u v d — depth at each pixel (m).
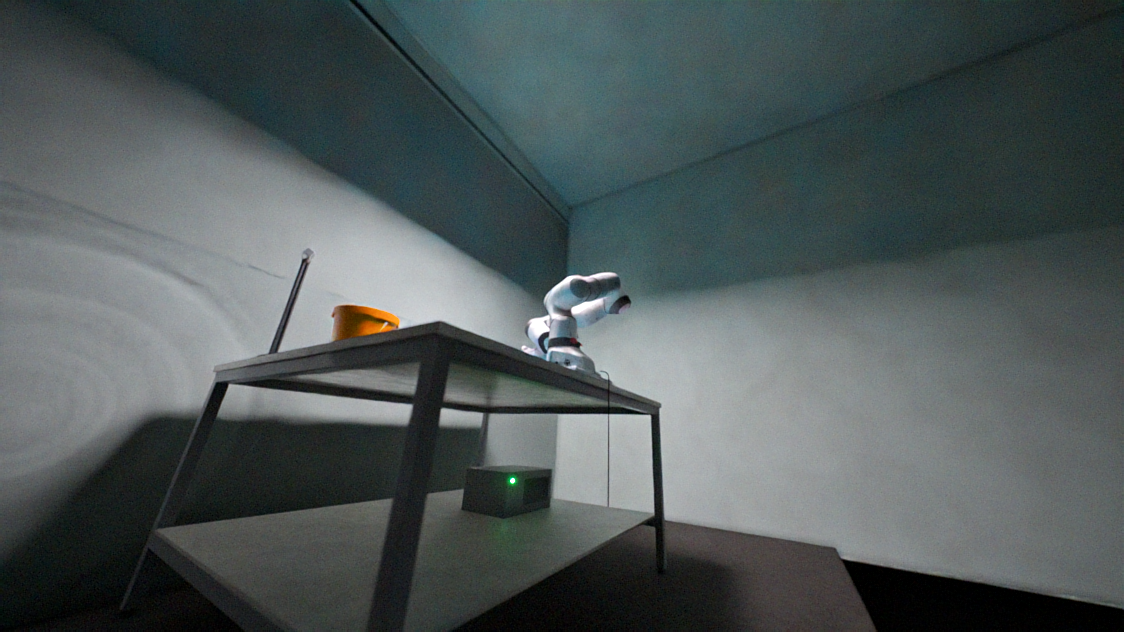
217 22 1.497
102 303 1.130
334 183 1.829
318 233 1.725
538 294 3.355
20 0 1.079
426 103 2.466
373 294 1.925
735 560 1.736
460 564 0.889
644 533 2.165
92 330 1.106
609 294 1.471
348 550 0.952
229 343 1.382
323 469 1.598
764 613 1.197
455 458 2.241
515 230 3.179
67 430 1.041
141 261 1.215
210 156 1.414
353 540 1.039
